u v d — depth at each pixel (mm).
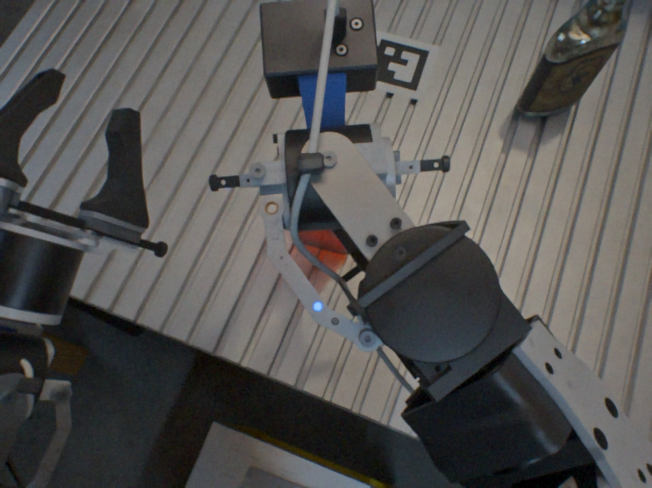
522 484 276
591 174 661
